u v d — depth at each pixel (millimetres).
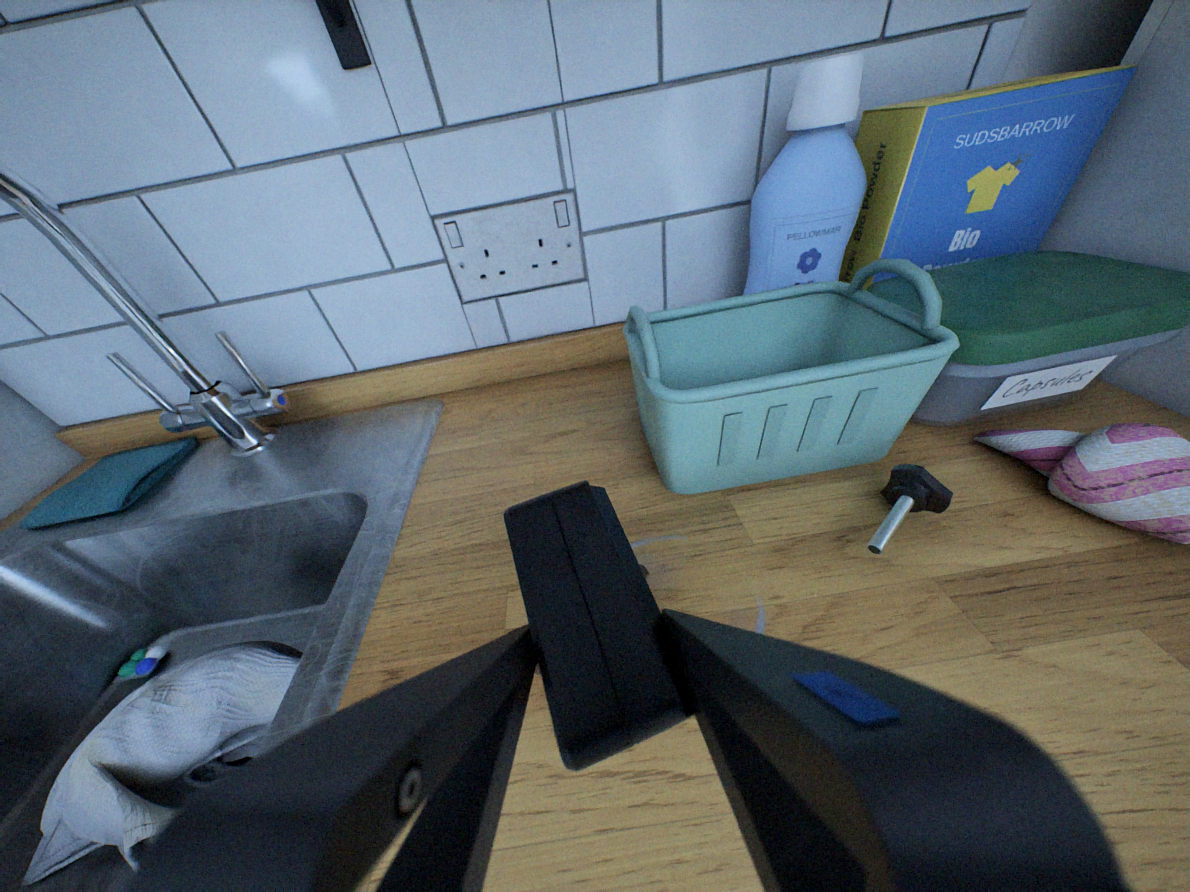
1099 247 322
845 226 345
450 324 457
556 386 470
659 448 291
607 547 105
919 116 292
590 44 322
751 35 328
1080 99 287
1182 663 180
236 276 404
